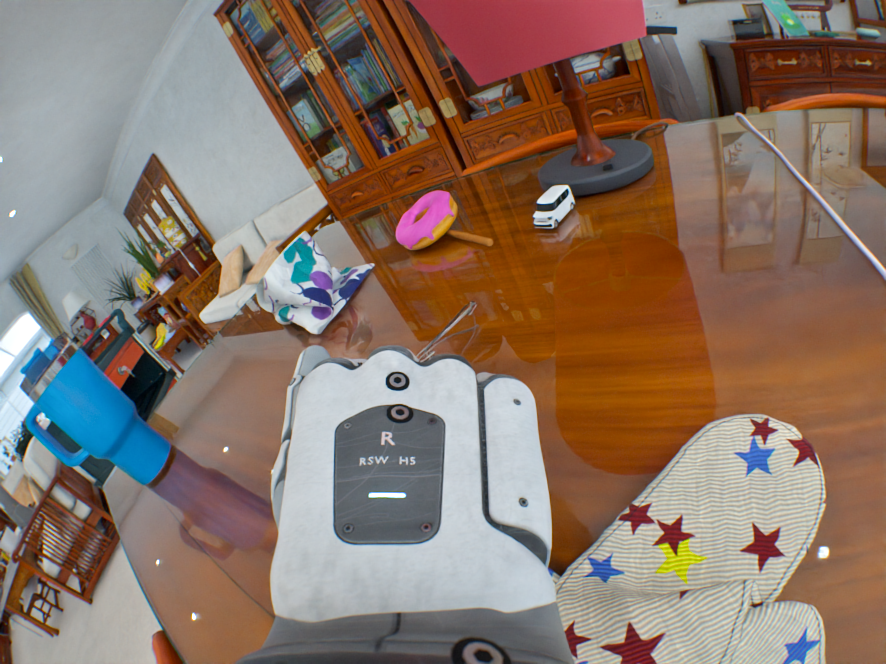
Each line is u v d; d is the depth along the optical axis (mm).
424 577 54
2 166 1016
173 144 2502
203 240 3343
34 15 423
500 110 1372
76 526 1228
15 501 1076
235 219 2965
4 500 970
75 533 1228
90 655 728
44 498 1080
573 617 108
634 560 122
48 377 232
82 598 1036
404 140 1598
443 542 62
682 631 77
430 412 95
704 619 75
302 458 81
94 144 2115
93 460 1032
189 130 2333
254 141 2252
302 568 55
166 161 2694
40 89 884
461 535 63
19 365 4048
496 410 97
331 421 92
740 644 63
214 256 3471
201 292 3042
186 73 1916
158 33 1459
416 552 59
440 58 1281
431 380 107
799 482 102
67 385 253
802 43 598
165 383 1565
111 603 1064
